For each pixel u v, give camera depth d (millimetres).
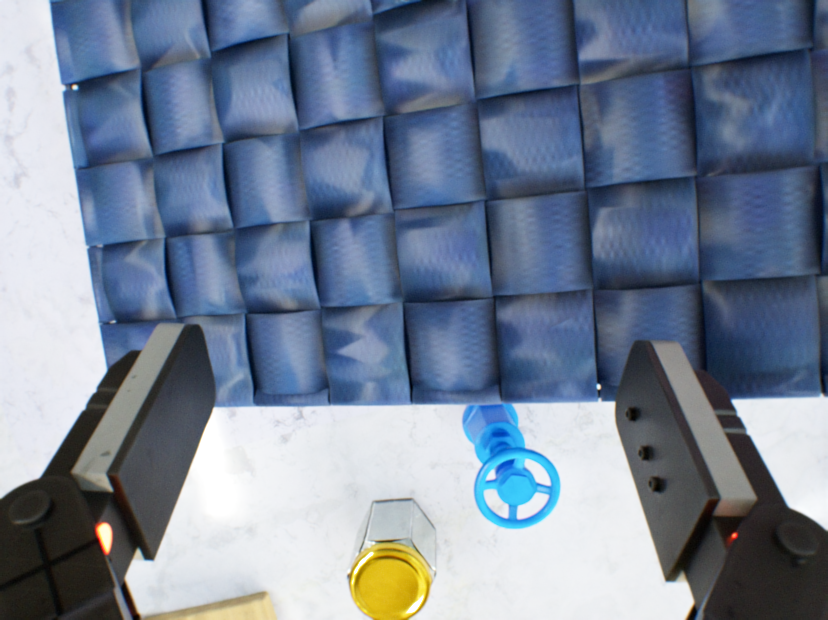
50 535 74
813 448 488
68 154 481
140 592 532
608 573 511
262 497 515
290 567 523
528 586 515
